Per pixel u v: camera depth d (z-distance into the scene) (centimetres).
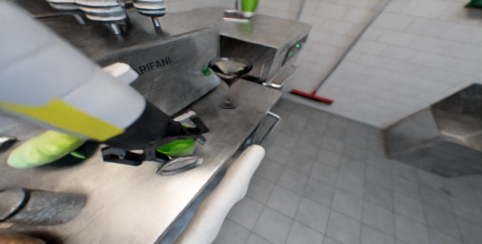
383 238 97.1
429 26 97.4
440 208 113.3
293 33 61.1
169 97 37.4
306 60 147.1
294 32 62.2
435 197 118.9
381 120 162.5
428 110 129.5
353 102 160.1
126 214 26.7
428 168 131.1
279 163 128.7
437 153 114.9
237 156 106.2
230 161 103.1
